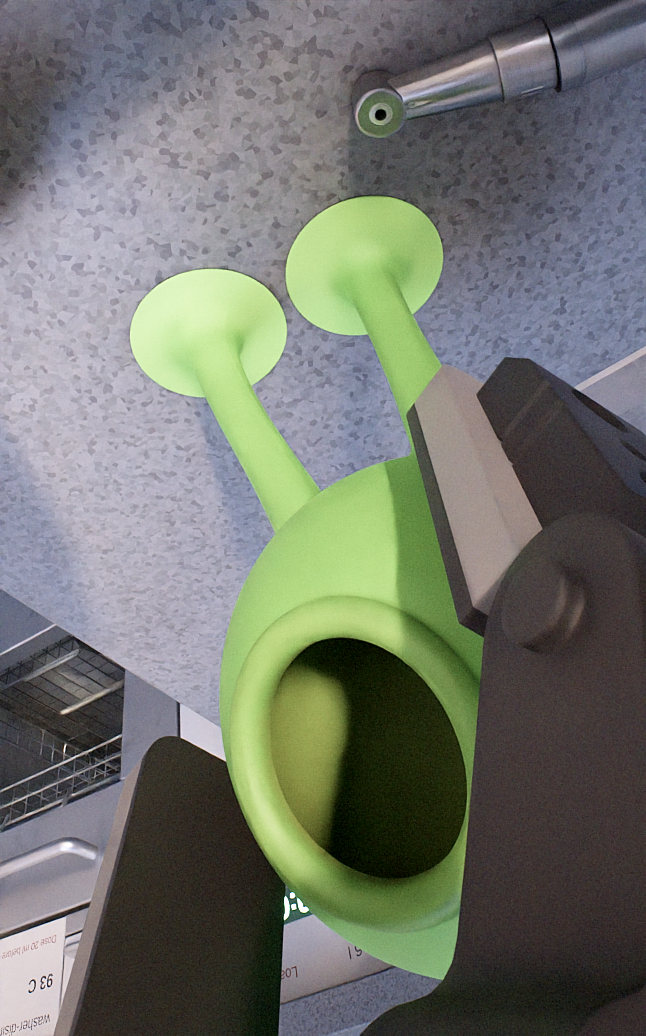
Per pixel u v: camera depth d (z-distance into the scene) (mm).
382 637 71
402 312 150
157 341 181
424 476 67
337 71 155
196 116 156
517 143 168
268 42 150
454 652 69
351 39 151
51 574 225
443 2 149
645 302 196
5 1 140
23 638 1175
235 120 158
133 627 243
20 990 749
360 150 164
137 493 211
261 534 225
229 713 84
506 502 54
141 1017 67
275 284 180
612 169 174
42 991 735
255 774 76
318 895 69
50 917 800
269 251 175
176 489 212
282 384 196
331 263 175
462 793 106
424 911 64
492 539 51
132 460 204
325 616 75
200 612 242
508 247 182
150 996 69
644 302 196
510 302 190
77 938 757
